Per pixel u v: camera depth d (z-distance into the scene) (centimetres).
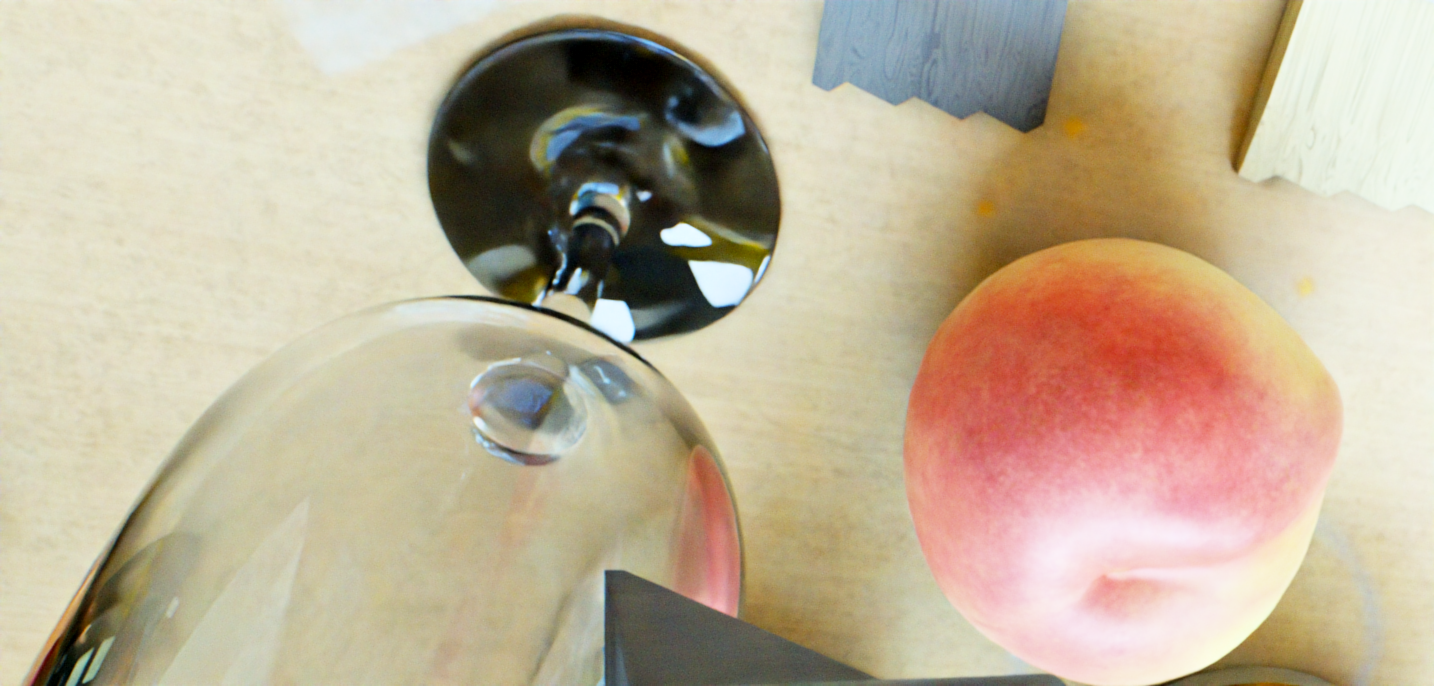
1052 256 28.4
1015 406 26.5
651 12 27.7
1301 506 28.3
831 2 27.5
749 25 28.2
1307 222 32.8
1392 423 35.8
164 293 28.1
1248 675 37.8
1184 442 26.5
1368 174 32.0
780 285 30.8
